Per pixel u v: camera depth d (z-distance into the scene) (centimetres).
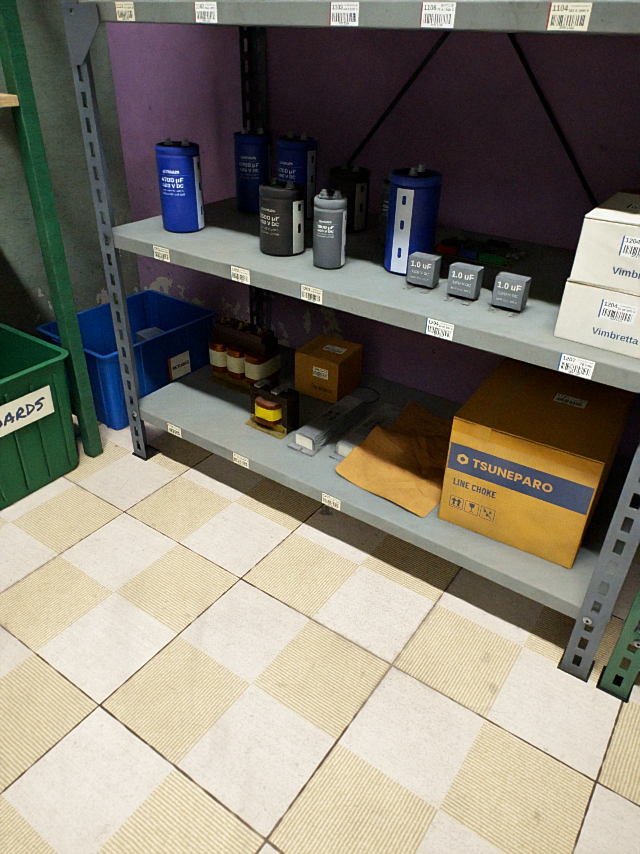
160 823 76.8
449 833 76.6
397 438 119.0
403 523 105.0
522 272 100.9
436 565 115.1
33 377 120.0
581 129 105.0
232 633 101.2
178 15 86.8
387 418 127.6
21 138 106.7
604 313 74.6
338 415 128.2
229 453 122.8
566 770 83.5
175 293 181.2
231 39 135.6
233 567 113.6
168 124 155.8
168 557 115.3
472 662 97.5
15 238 152.4
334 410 129.8
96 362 141.6
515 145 111.9
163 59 148.2
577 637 92.6
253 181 125.8
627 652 88.7
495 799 80.1
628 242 69.9
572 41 100.5
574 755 85.3
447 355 138.2
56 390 124.9
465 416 95.7
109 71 158.4
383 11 71.0
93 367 143.9
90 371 145.5
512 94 108.7
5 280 153.8
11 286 155.5
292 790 80.5
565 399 100.8
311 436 121.3
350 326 150.1
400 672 95.7
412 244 95.2
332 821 77.5
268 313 161.7
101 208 113.0
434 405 138.5
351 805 79.1
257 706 90.4
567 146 106.6
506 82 108.4
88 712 89.0
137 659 96.6
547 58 103.4
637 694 93.4
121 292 120.4
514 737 87.3
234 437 125.9
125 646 98.6
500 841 76.0
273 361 138.5
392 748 85.5
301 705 90.7
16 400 117.8
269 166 126.1
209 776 81.8
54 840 75.0
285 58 130.2
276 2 77.8
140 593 107.9
